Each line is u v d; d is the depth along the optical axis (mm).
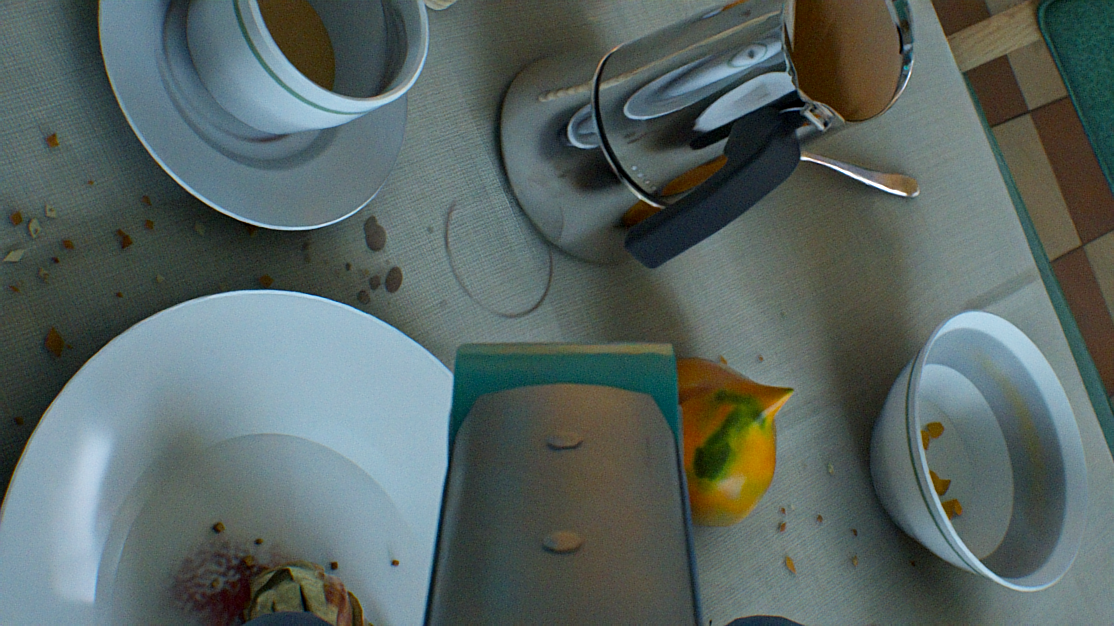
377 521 762
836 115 773
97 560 667
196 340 714
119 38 733
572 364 127
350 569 746
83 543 663
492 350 129
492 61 897
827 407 997
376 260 811
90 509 668
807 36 794
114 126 738
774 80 793
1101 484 1161
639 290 922
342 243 801
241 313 730
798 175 1039
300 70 787
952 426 1041
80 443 669
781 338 987
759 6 801
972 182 1160
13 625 630
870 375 1032
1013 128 2672
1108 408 1710
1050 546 1005
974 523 1024
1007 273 1158
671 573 102
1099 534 1144
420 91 858
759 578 922
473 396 125
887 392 1038
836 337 1020
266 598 693
